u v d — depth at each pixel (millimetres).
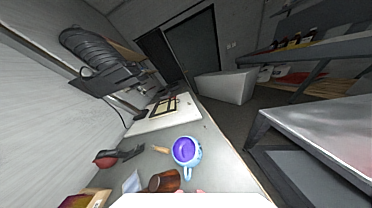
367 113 165
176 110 467
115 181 260
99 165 292
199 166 211
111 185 254
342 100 203
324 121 179
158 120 472
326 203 308
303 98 979
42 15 436
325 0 740
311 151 166
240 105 1278
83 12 747
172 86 1094
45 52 304
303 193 342
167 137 348
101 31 848
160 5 1063
